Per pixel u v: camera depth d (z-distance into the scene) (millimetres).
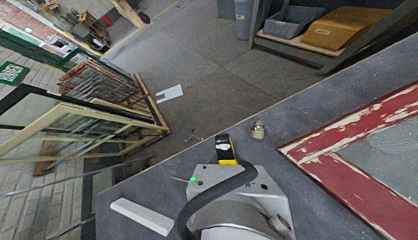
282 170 250
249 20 1341
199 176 130
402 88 224
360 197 172
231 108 1254
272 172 255
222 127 1197
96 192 904
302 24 985
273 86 1185
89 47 3574
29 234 676
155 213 303
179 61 2032
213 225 66
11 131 931
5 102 649
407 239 145
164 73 2043
